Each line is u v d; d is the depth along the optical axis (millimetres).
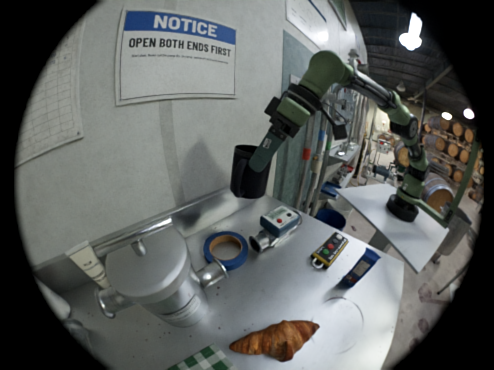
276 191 697
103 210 222
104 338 95
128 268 117
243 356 141
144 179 278
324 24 518
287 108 209
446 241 662
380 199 562
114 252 129
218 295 249
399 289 194
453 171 2451
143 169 270
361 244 353
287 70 464
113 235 237
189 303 156
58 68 67
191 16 188
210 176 407
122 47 140
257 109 440
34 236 85
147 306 115
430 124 3353
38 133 79
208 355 137
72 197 164
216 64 288
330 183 1245
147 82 208
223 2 208
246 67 350
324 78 189
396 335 387
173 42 200
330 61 171
